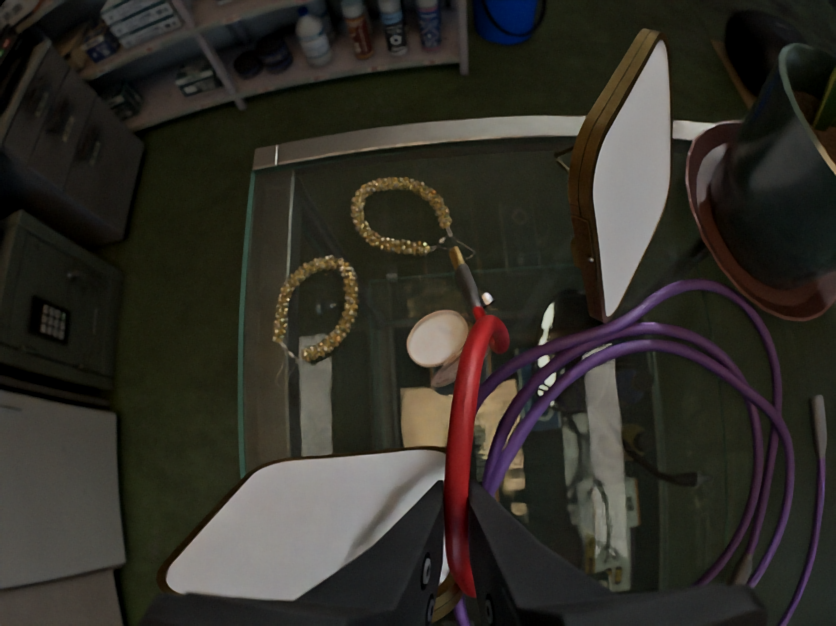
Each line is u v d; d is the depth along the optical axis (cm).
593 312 24.1
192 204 137.5
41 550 73.6
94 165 113.8
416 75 141.6
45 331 93.9
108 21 92.7
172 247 134.4
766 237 22.0
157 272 132.8
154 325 128.4
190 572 14.1
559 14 145.7
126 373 125.6
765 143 18.6
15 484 71.2
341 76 136.4
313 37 121.9
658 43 16.6
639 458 45.7
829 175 14.6
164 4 94.5
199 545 16.2
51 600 73.6
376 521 17.7
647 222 24.9
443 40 134.1
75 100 99.2
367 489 20.9
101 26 99.3
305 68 136.3
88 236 127.5
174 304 129.3
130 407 122.7
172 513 113.9
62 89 92.0
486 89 137.7
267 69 135.0
